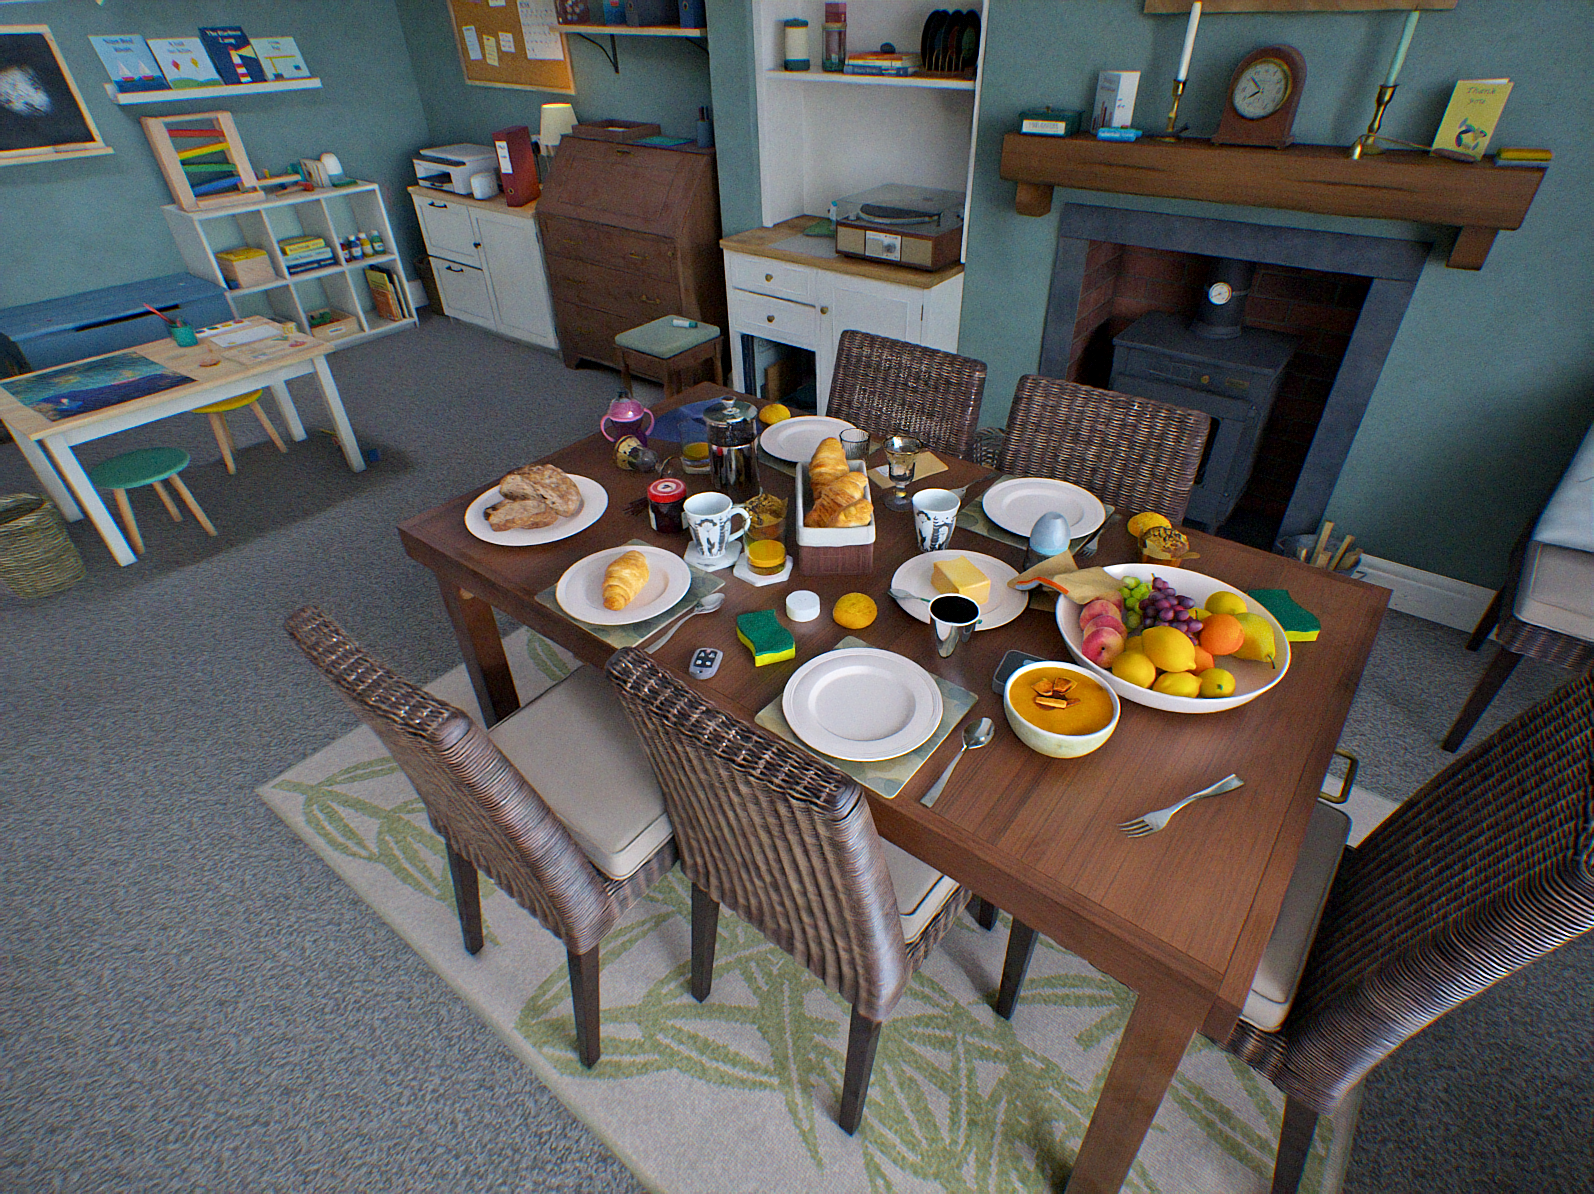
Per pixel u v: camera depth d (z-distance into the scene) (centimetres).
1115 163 234.5
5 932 183.3
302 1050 161.2
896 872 131.8
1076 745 108.8
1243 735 118.3
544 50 409.0
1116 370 277.1
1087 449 182.2
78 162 384.7
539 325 439.6
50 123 373.1
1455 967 94.6
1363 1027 105.8
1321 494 259.1
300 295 469.8
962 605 130.1
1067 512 165.4
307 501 330.6
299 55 432.1
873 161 330.9
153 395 285.4
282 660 253.3
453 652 254.4
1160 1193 139.4
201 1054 161.3
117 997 170.8
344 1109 152.7
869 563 150.3
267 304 458.7
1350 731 221.0
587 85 404.3
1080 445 182.2
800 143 345.0
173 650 258.3
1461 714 208.6
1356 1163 142.9
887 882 109.6
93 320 367.7
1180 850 103.3
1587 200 196.9
